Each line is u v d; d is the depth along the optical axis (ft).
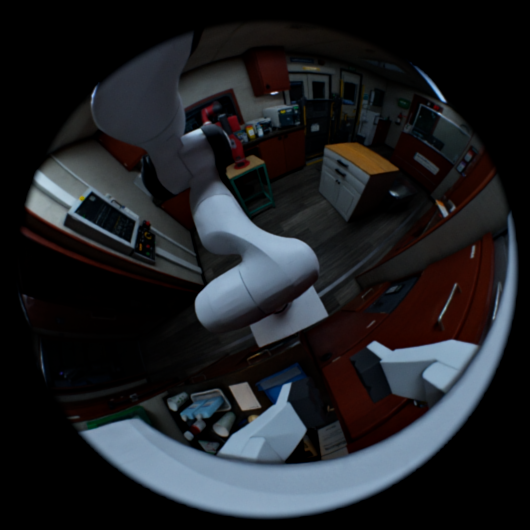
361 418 0.357
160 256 3.266
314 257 0.612
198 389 1.420
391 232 4.255
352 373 0.858
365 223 4.700
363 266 4.193
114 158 1.792
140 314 3.756
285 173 6.617
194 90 1.746
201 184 0.677
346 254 4.505
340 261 4.480
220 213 0.644
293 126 3.999
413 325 0.736
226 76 1.631
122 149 1.783
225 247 0.703
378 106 3.443
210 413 0.919
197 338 4.716
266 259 0.581
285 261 0.576
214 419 1.177
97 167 1.137
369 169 2.607
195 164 0.575
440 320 0.409
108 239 1.465
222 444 0.936
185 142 0.459
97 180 1.234
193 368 4.272
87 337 2.194
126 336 4.537
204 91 1.968
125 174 2.434
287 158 5.487
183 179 0.615
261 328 1.677
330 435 0.697
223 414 1.206
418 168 3.695
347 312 2.827
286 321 1.638
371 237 4.444
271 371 1.370
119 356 5.464
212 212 0.642
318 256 4.746
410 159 3.821
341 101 3.033
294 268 0.570
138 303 4.348
